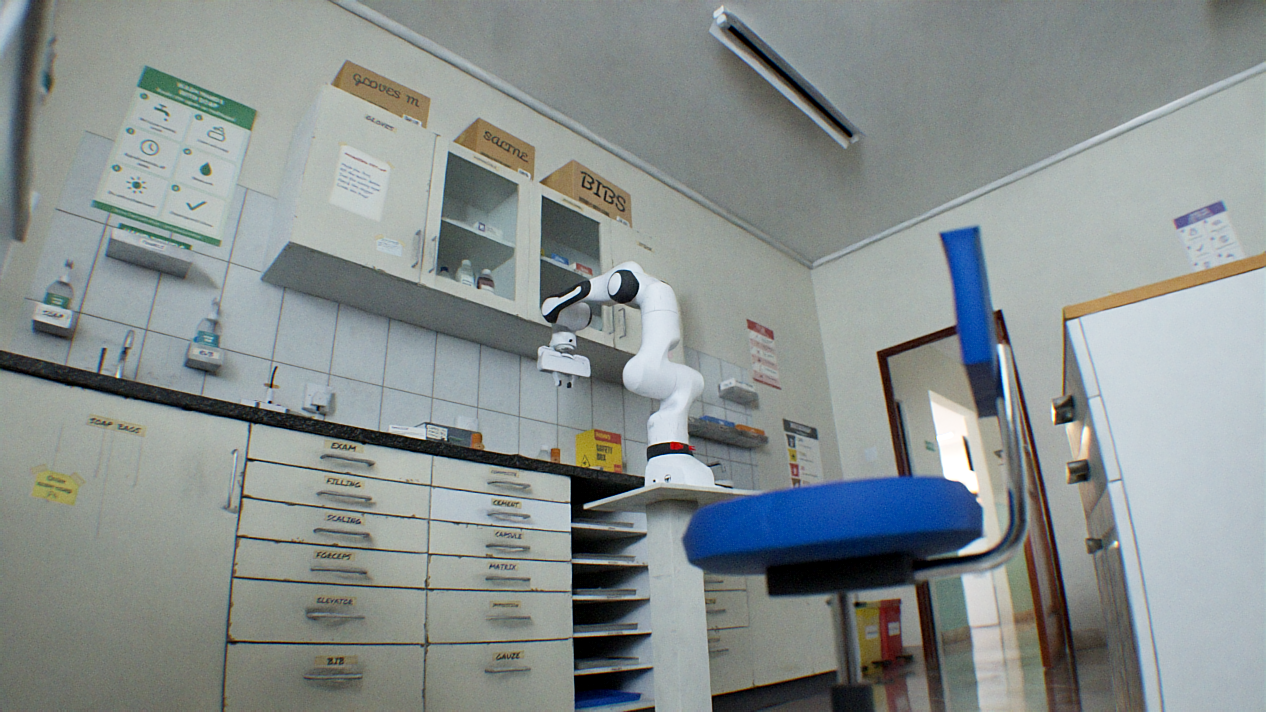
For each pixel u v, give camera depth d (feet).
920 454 18.517
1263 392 2.482
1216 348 2.655
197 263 6.520
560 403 9.561
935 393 20.964
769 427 13.264
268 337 6.869
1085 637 10.360
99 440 4.121
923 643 12.517
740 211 14.534
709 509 2.397
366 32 9.078
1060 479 11.453
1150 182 11.290
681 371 6.126
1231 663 2.249
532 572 6.384
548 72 10.560
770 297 14.927
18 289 5.185
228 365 6.472
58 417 3.959
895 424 14.330
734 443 12.123
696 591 5.387
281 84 7.857
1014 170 13.259
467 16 9.402
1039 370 12.222
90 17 6.232
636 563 7.496
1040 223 12.816
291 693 4.508
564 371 7.747
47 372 3.936
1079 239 12.153
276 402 6.727
